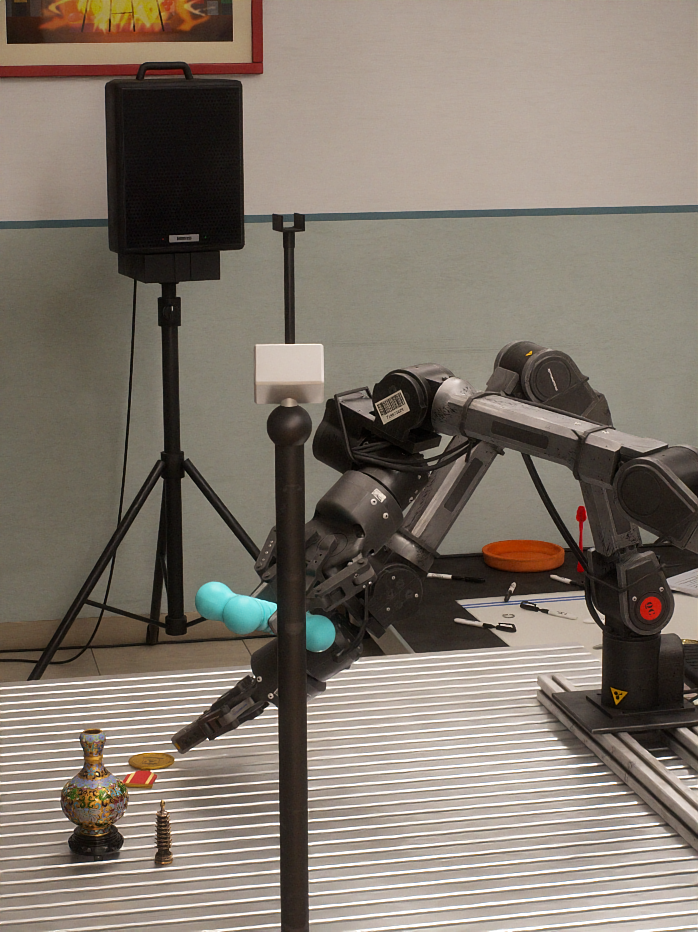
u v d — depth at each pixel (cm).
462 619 532.2
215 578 592.3
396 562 233.0
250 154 572.5
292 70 570.5
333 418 218.9
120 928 198.3
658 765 230.3
